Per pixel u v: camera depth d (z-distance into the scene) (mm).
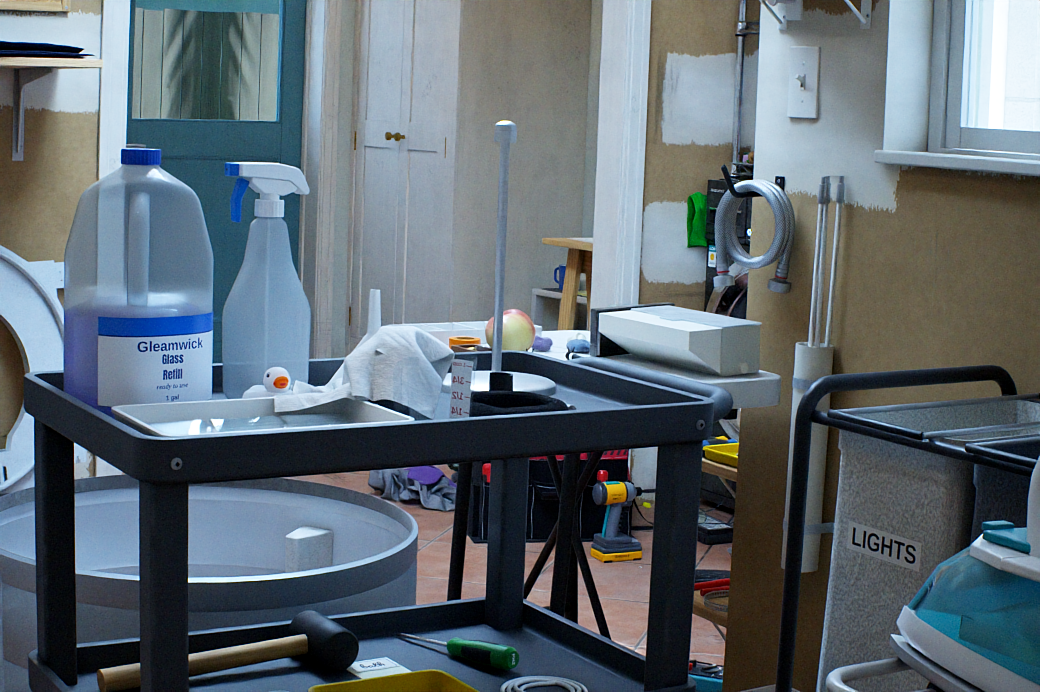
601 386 2146
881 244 2641
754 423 2920
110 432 1682
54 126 4145
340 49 7382
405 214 7077
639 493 4590
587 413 1862
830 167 2733
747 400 2746
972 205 2474
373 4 7278
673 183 5136
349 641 2095
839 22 2698
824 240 2681
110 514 2805
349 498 2772
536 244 6960
